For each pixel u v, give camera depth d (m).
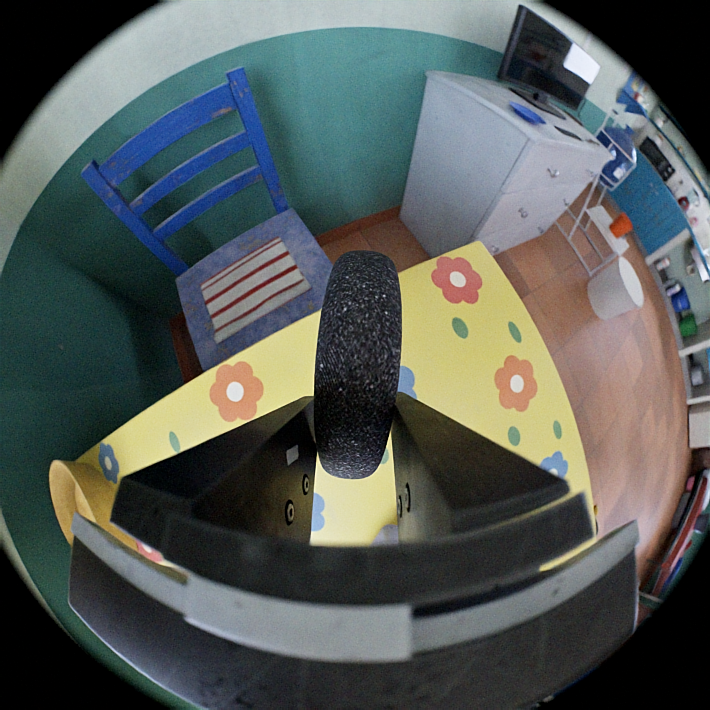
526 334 0.248
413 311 0.254
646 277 1.141
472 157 0.526
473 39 0.222
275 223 0.623
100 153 0.212
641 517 0.677
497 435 0.226
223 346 0.553
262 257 0.597
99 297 0.511
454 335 0.248
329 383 0.089
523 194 0.551
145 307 0.796
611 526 0.732
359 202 0.944
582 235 1.178
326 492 0.219
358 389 0.088
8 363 0.123
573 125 0.368
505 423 0.229
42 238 0.221
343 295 0.094
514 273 1.088
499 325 0.250
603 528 0.742
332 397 0.089
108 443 0.223
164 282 0.763
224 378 0.242
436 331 0.249
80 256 0.391
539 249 1.127
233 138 0.363
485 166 0.509
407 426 0.062
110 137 0.199
